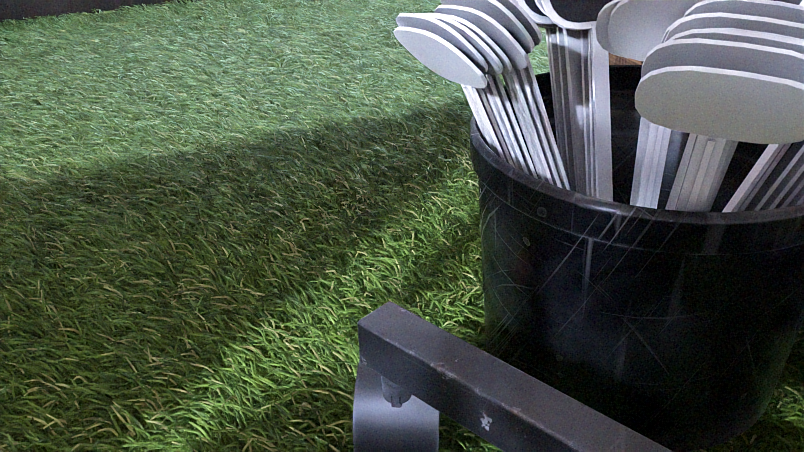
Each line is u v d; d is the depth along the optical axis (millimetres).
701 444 423
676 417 406
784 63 275
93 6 1378
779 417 468
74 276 611
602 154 472
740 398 409
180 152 822
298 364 524
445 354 353
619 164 539
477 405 335
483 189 424
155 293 593
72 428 455
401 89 975
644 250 349
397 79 1017
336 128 869
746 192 395
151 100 994
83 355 530
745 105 283
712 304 361
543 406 321
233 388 485
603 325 382
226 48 1173
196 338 532
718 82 275
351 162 771
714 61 286
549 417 316
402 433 394
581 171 488
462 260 624
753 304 365
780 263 354
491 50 377
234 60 1109
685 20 297
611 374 398
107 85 1025
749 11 298
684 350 378
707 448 434
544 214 366
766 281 358
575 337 396
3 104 969
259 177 767
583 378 409
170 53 1137
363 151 820
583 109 474
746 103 282
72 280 623
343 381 488
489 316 469
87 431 459
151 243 645
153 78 1035
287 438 448
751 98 278
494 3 362
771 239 337
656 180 428
